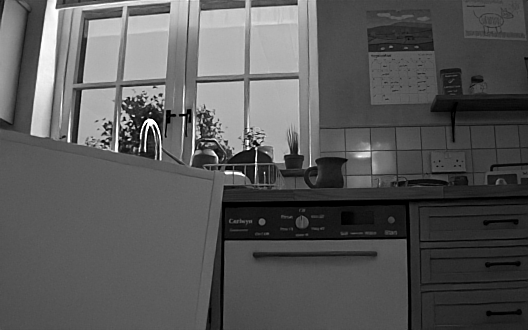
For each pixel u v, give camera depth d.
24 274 0.772
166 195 0.863
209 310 1.879
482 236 1.803
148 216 0.848
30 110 2.822
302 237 1.886
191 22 3.027
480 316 1.756
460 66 2.546
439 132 2.489
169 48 3.012
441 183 2.183
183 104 2.922
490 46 2.544
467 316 1.763
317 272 1.859
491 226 1.812
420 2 2.640
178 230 0.859
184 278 0.847
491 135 2.452
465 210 1.829
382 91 2.570
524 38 2.525
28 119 2.812
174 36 3.023
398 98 2.552
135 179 0.852
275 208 1.920
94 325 0.790
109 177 0.840
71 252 0.800
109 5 3.128
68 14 3.140
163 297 0.831
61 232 0.801
